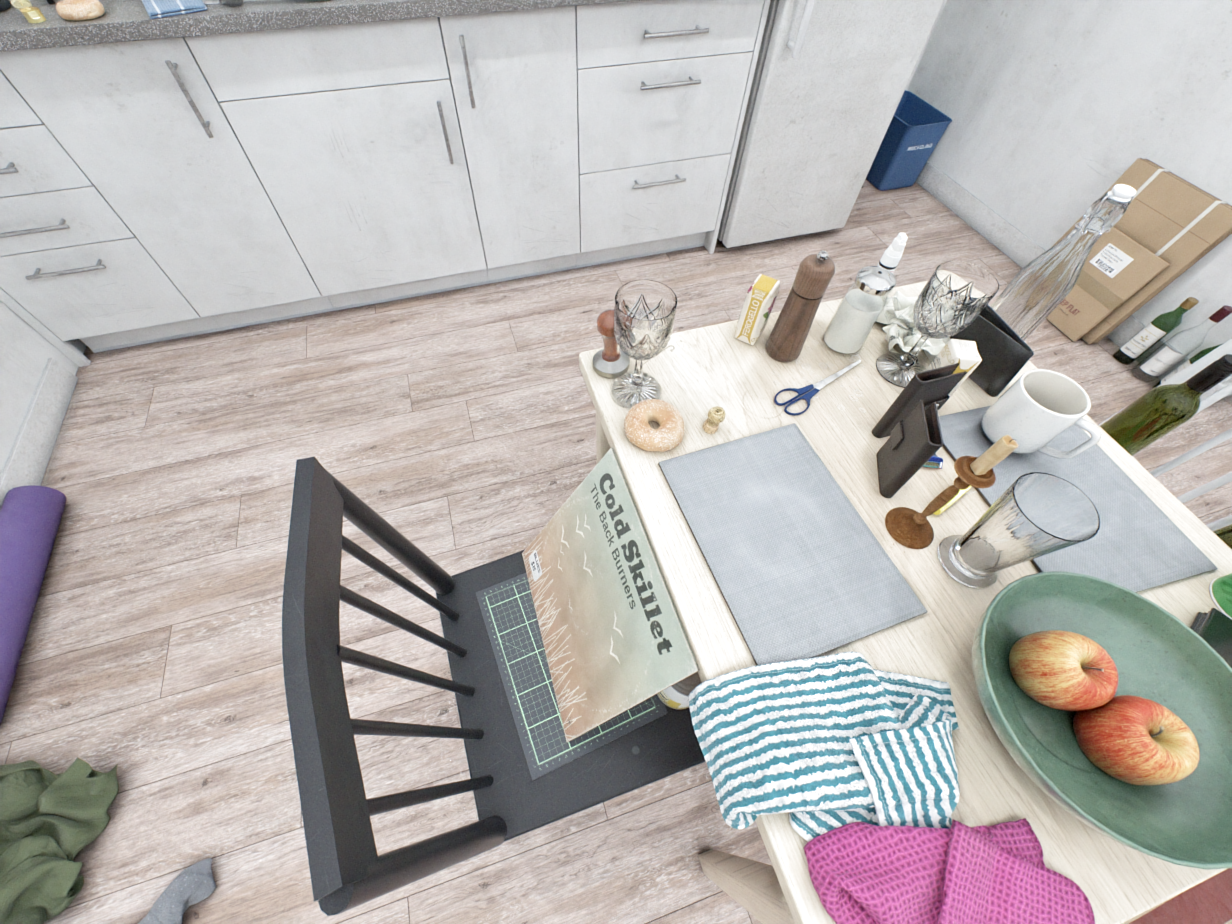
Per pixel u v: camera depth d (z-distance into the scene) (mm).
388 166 1556
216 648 1256
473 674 808
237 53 1256
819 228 2216
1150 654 535
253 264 1669
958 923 417
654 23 1465
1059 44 1884
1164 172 1659
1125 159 1782
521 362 1819
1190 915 1001
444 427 1650
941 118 2341
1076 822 479
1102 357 1883
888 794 464
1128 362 1870
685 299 2028
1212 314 1617
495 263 1929
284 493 1503
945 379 641
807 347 831
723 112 1728
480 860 1034
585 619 741
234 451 1584
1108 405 1751
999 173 2191
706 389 776
